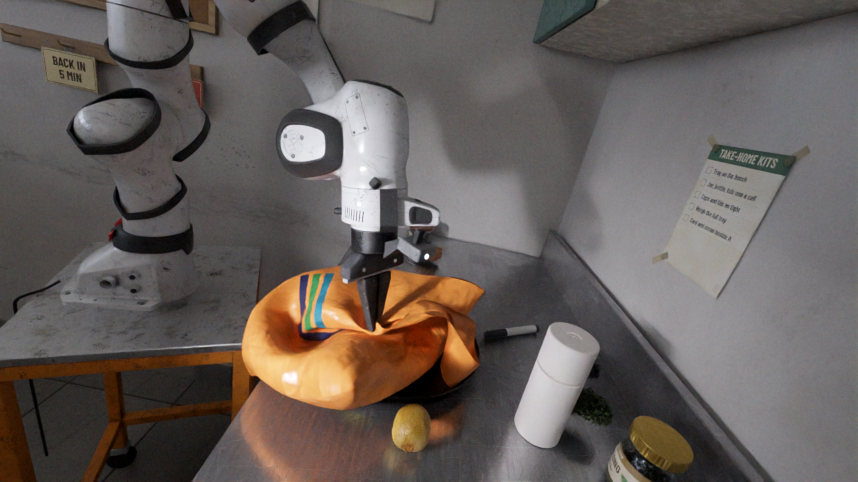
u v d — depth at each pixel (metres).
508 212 1.169
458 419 0.507
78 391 1.326
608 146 0.956
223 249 0.974
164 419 1.106
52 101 1.135
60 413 1.239
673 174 0.675
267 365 0.424
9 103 1.145
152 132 0.591
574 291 0.886
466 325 0.633
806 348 0.396
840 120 0.411
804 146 0.445
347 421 0.468
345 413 0.478
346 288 0.580
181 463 1.170
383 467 0.421
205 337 0.663
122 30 0.561
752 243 0.487
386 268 0.505
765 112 0.509
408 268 0.913
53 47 1.065
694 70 0.679
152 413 1.094
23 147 1.191
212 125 1.131
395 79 1.055
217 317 0.720
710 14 0.516
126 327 0.647
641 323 0.676
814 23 0.466
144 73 0.602
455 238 1.209
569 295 0.908
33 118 1.157
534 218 1.171
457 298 0.621
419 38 1.016
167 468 1.148
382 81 1.059
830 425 0.361
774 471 0.402
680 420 0.493
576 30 0.750
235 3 0.458
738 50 0.583
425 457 0.443
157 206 0.669
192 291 0.775
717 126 0.593
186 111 0.675
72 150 1.185
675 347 0.582
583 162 1.095
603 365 0.696
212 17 1.012
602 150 0.986
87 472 0.916
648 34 0.671
